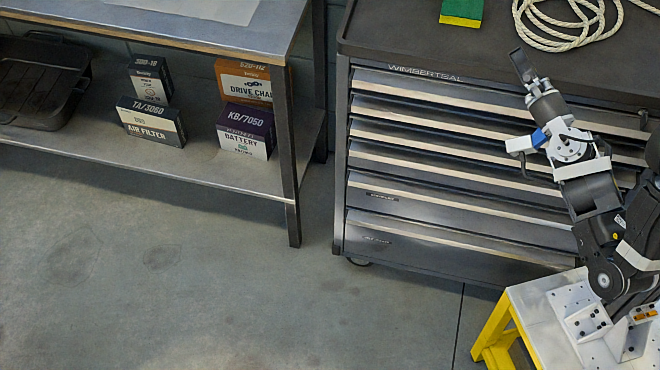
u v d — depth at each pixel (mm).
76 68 2093
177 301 1954
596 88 1102
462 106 1180
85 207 2150
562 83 1112
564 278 1475
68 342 1881
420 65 1161
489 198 1453
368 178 1487
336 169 1514
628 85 1119
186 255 2044
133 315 1928
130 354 1860
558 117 984
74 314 1931
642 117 1112
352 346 1870
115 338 1887
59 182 2209
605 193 936
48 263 2030
